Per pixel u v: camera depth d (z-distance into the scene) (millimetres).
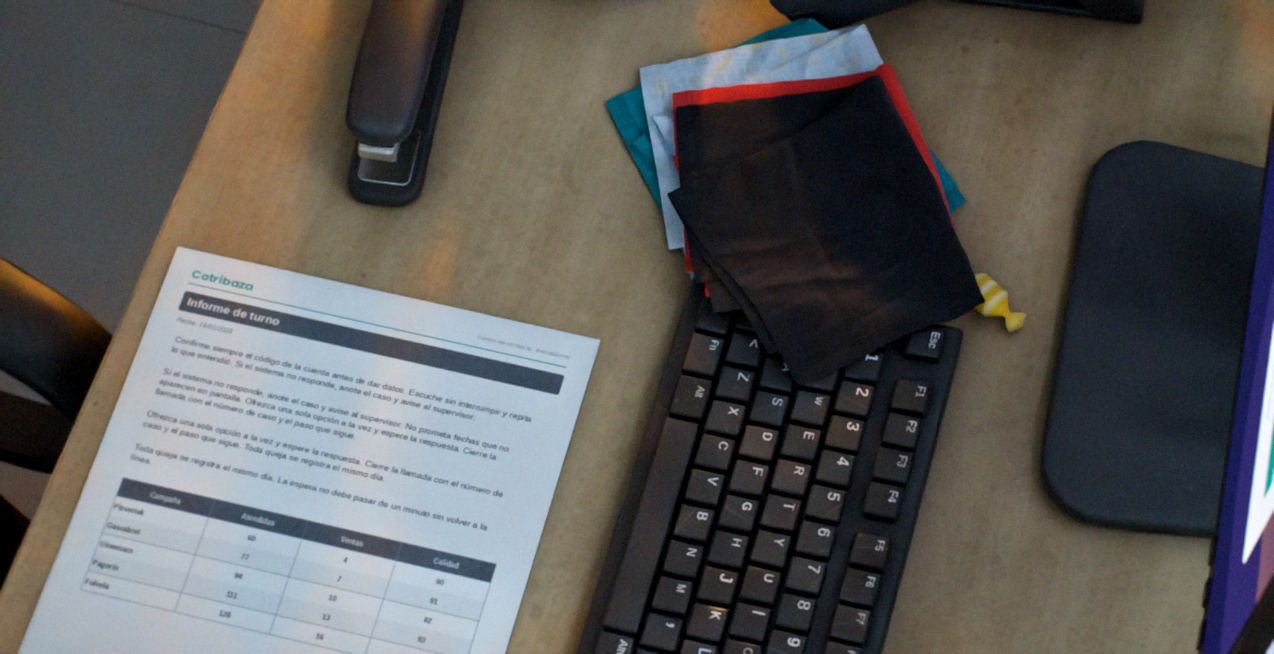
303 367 1502
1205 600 1322
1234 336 1495
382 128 1502
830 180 1534
